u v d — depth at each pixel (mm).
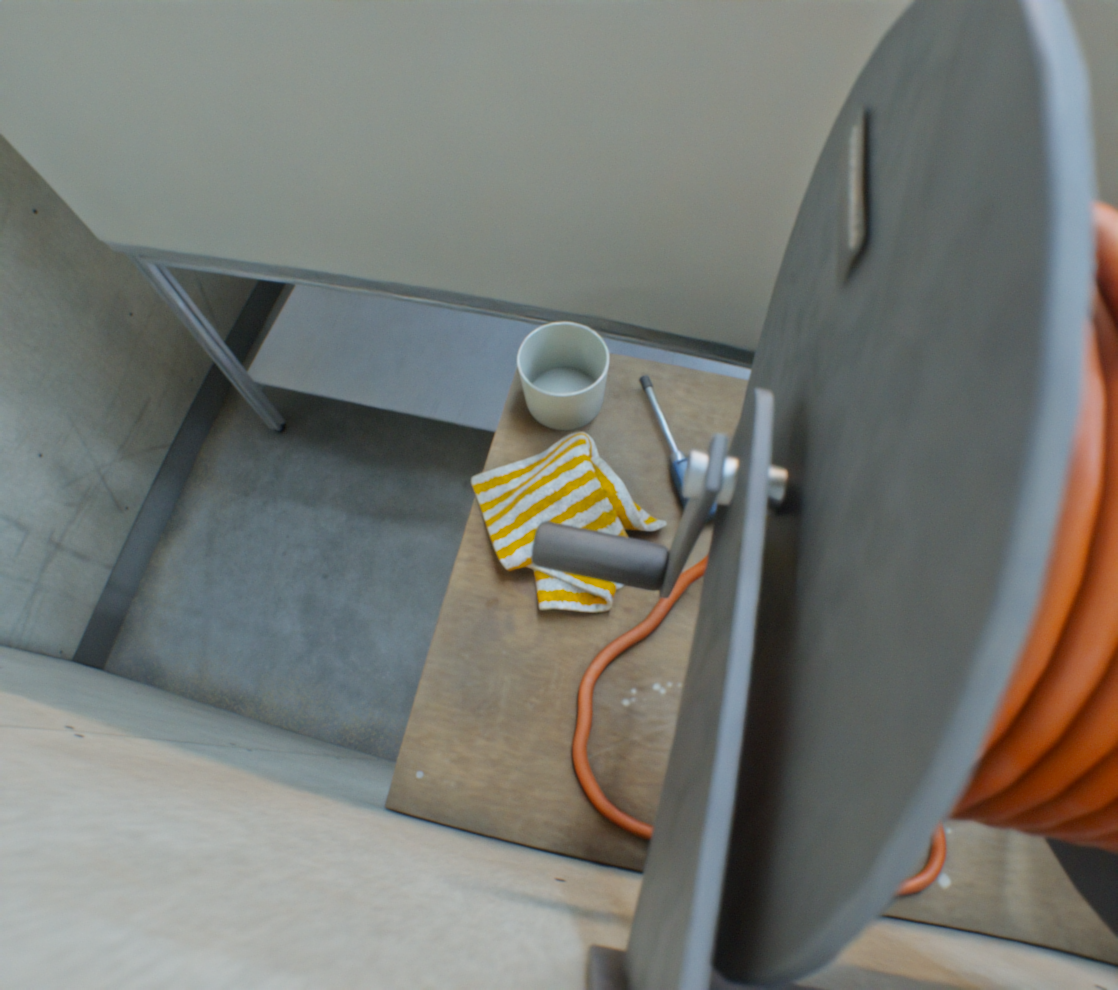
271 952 179
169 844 257
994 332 92
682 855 166
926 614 99
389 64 647
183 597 1617
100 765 374
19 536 1230
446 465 1757
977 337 98
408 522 1695
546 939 272
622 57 587
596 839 556
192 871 232
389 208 861
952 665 87
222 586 1629
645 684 609
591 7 547
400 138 741
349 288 1085
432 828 534
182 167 860
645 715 598
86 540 1411
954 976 345
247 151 808
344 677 1542
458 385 1583
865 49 520
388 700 1522
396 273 994
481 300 1020
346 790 633
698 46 558
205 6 626
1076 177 79
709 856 143
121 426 1453
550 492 635
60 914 165
